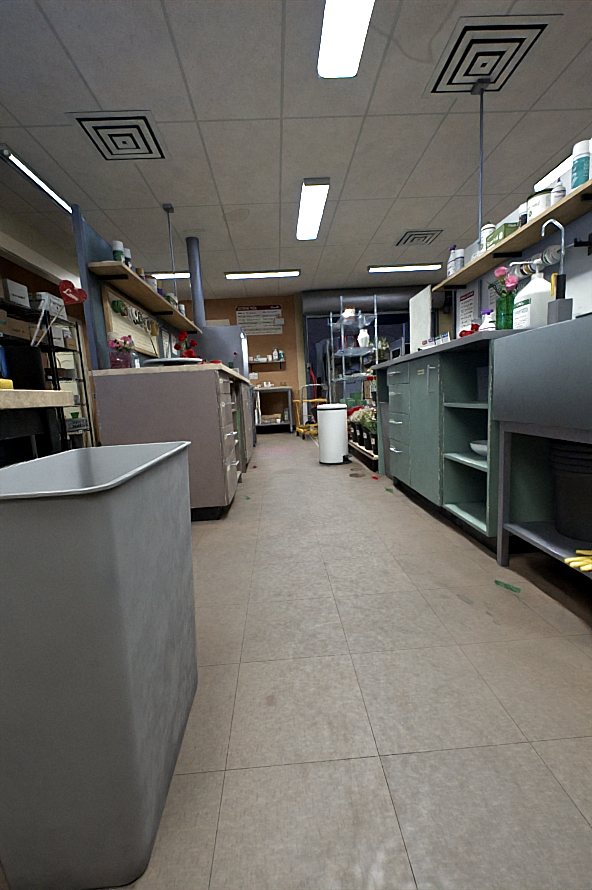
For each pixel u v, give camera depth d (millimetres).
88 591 486
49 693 510
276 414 7524
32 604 486
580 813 640
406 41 2214
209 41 2144
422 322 4036
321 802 681
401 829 632
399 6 2010
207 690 959
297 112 2721
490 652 1036
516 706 859
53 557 476
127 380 2158
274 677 990
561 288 1503
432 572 1503
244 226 4478
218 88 2471
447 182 3770
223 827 650
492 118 2898
